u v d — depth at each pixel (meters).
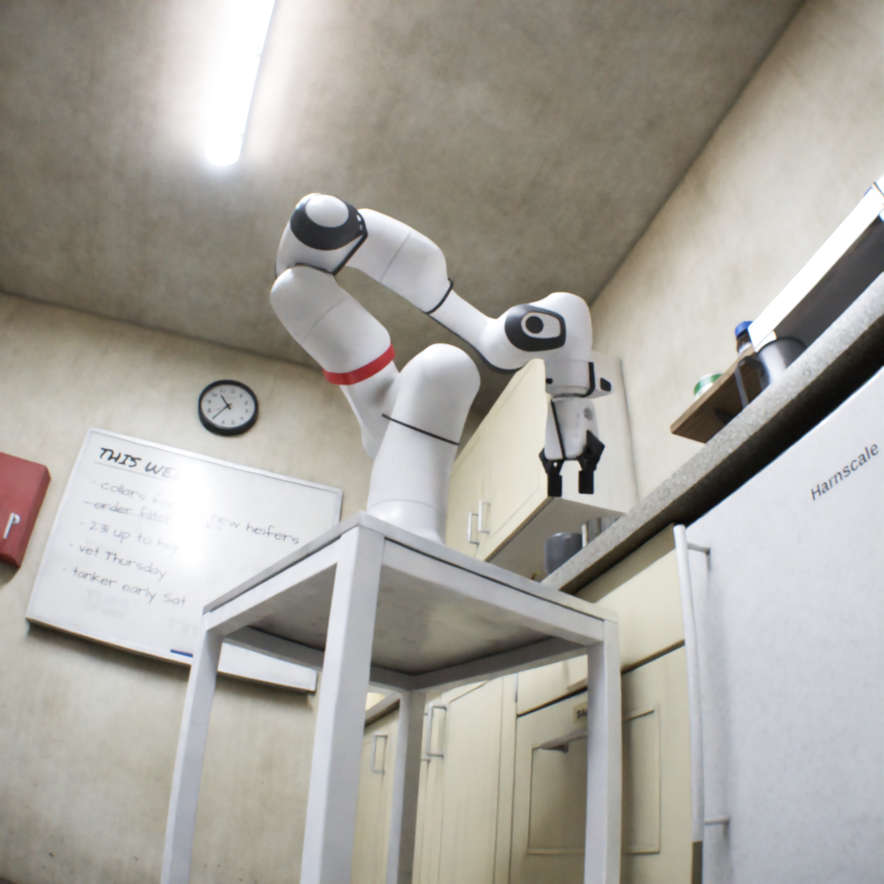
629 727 0.734
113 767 1.827
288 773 2.042
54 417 2.431
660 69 1.735
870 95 1.172
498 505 2.193
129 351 2.729
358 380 0.990
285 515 2.571
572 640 0.754
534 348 1.126
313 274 0.994
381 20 1.678
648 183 2.101
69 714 1.865
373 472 0.932
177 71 1.801
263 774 2.010
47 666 1.922
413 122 1.982
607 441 2.014
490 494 2.296
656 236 2.173
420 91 1.884
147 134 2.001
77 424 2.456
